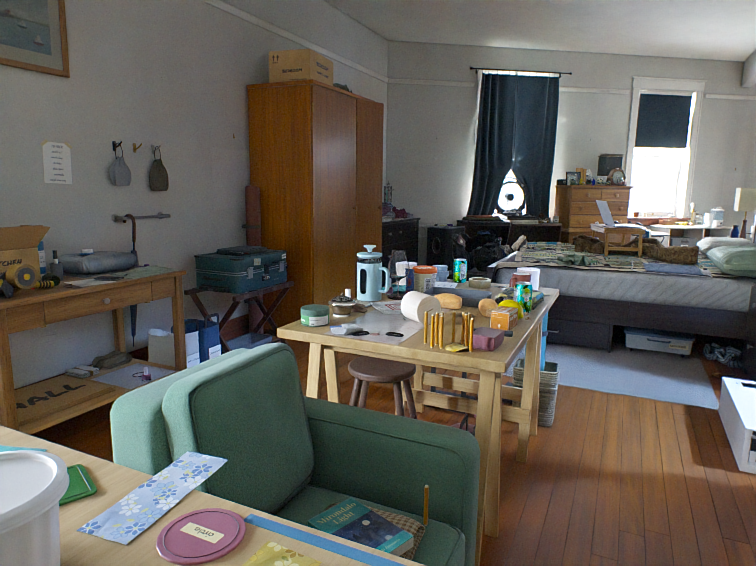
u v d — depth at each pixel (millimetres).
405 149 6464
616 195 6381
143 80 3206
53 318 2254
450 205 6677
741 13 5098
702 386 3301
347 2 4954
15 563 410
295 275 4090
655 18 5283
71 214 2865
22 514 401
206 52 3648
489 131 6533
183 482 613
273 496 1194
